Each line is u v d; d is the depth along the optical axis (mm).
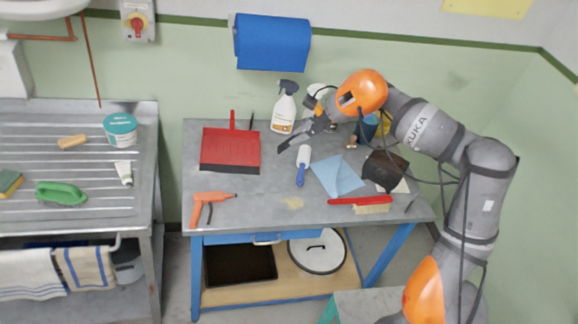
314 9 1467
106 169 1413
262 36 1326
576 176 1658
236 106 1729
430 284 1032
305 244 2194
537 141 1843
